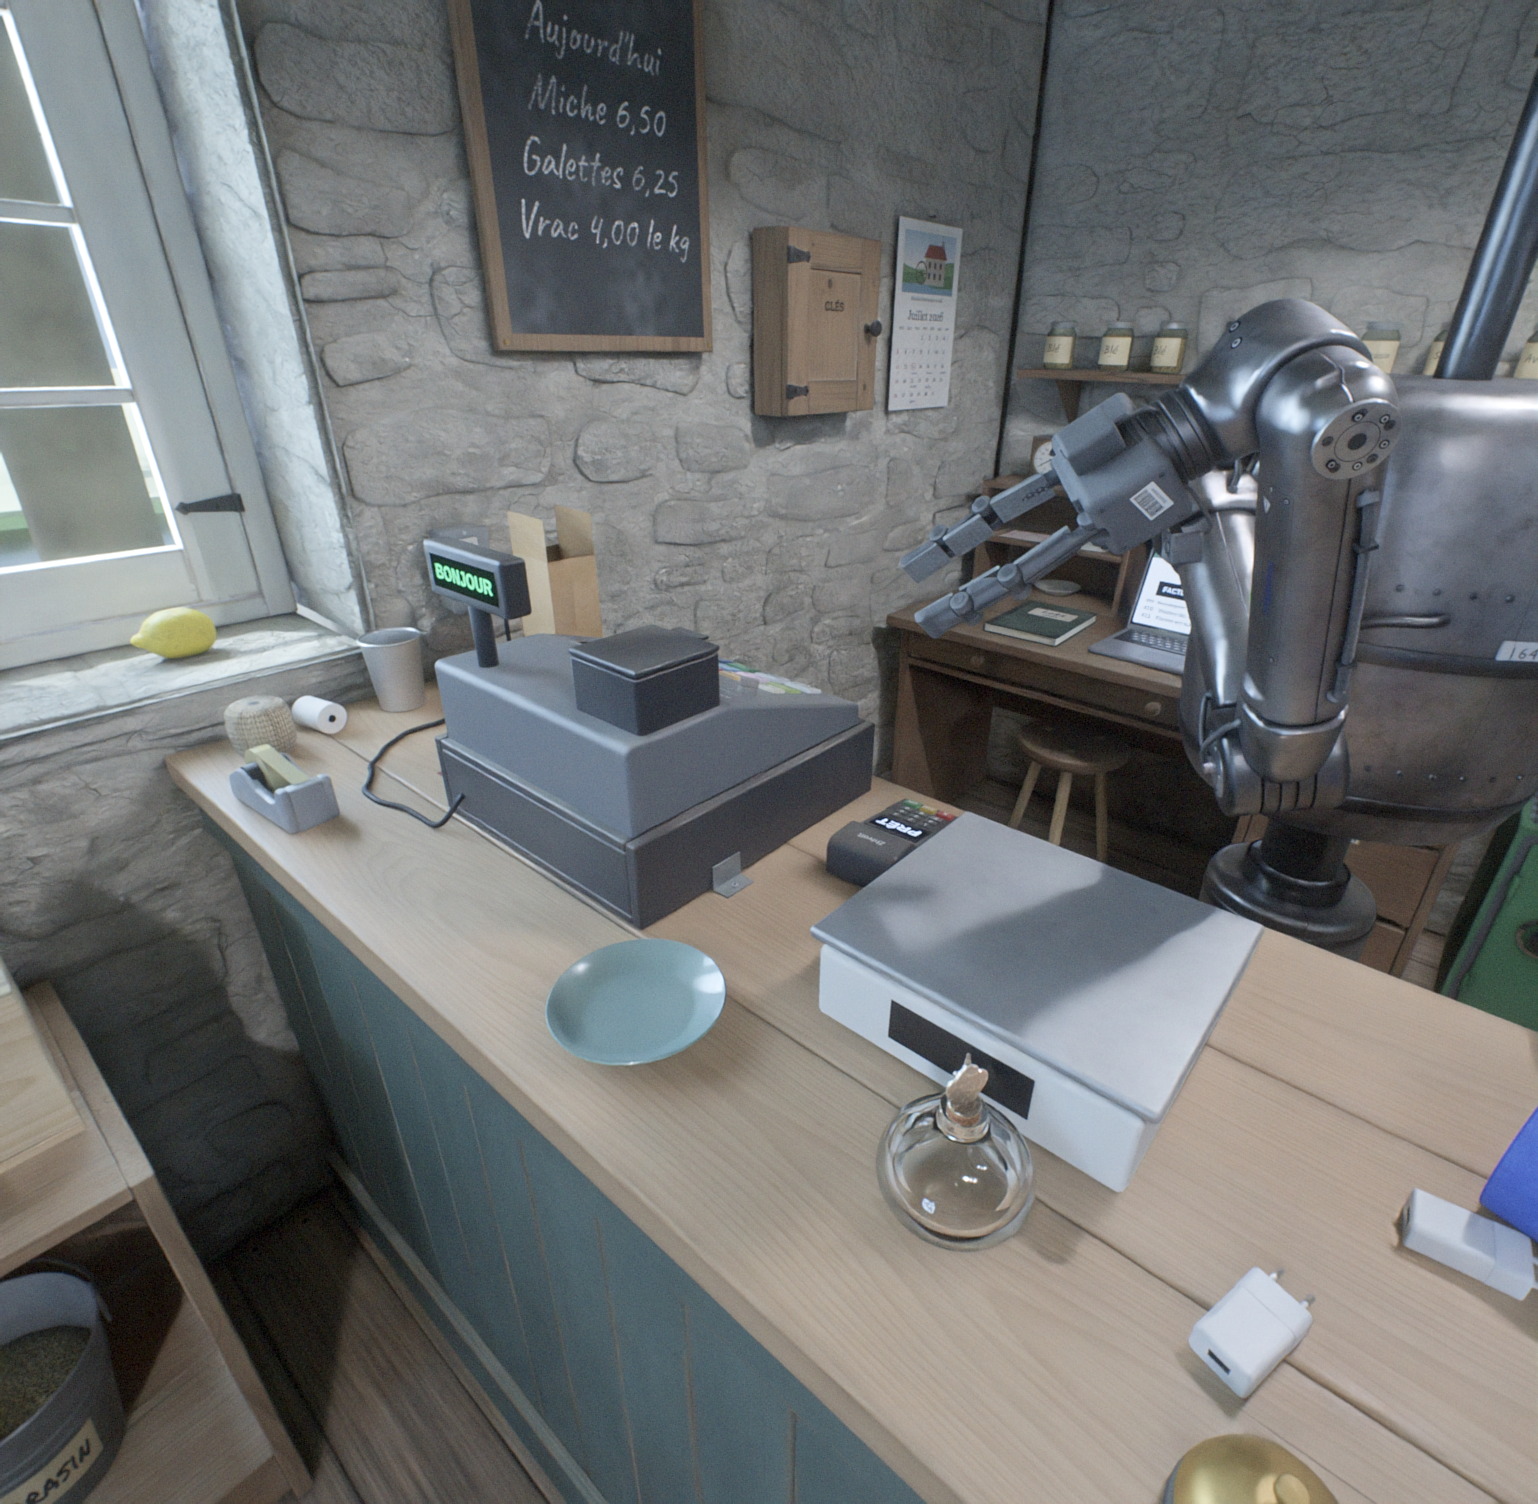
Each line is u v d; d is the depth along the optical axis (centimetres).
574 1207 74.5
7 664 117.5
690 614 181.2
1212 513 84.3
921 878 72.6
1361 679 83.8
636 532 163.1
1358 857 176.5
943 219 205.6
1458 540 76.0
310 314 110.7
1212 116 199.5
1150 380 212.6
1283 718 62.9
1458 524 75.6
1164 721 193.6
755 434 179.4
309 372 112.6
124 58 108.1
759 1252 52.5
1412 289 187.1
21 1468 93.7
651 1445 84.1
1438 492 75.5
